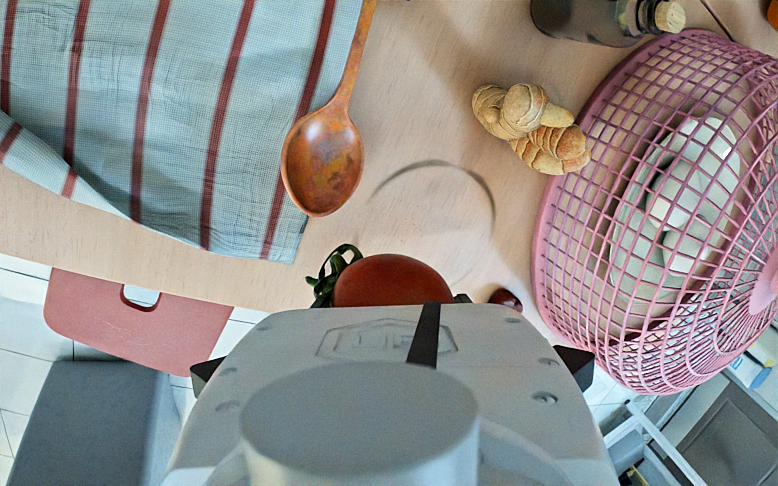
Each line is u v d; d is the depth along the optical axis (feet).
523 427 0.231
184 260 0.810
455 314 0.462
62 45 0.551
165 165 0.710
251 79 0.690
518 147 0.782
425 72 0.785
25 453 2.297
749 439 6.659
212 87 0.677
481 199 0.961
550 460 0.194
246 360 0.350
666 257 1.204
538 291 1.127
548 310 1.150
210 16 0.621
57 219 0.682
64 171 0.596
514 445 0.184
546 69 0.855
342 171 0.790
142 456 2.638
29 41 0.524
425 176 0.890
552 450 0.210
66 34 0.546
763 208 2.120
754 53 0.748
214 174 0.749
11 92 0.549
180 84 0.657
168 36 0.613
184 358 1.988
